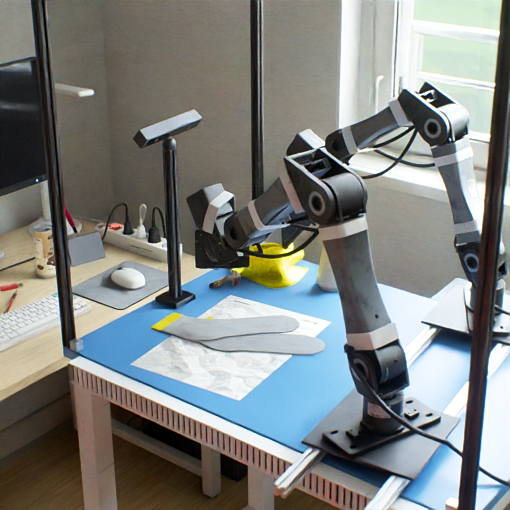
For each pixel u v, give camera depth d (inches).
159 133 75.51
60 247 72.48
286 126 108.33
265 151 111.25
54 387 129.23
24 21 111.70
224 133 114.18
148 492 118.12
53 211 71.76
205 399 69.15
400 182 100.39
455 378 71.39
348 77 103.19
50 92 68.51
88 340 76.93
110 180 128.29
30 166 103.90
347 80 103.17
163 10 114.06
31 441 127.61
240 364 73.41
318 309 81.33
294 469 60.58
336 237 60.82
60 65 117.27
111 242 111.86
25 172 103.54
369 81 104.28
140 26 117.06
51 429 130.01
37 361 88.60
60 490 118.61
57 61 116.78
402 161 82.10
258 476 99.60
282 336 76.95
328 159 63.16
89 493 80.86
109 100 124.24
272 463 63.98
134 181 126.05
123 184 127.50
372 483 60.59
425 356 74.27
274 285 84.92
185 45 113.66
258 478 99.69
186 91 115.77
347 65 102.51
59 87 104.73
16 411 124.95
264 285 85.30
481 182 99.19
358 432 62.92
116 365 73.46
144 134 74.53
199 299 83.16
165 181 78.76
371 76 104.24
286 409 67.92
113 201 129.63
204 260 75.39
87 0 118.15
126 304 98.24
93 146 124.52
